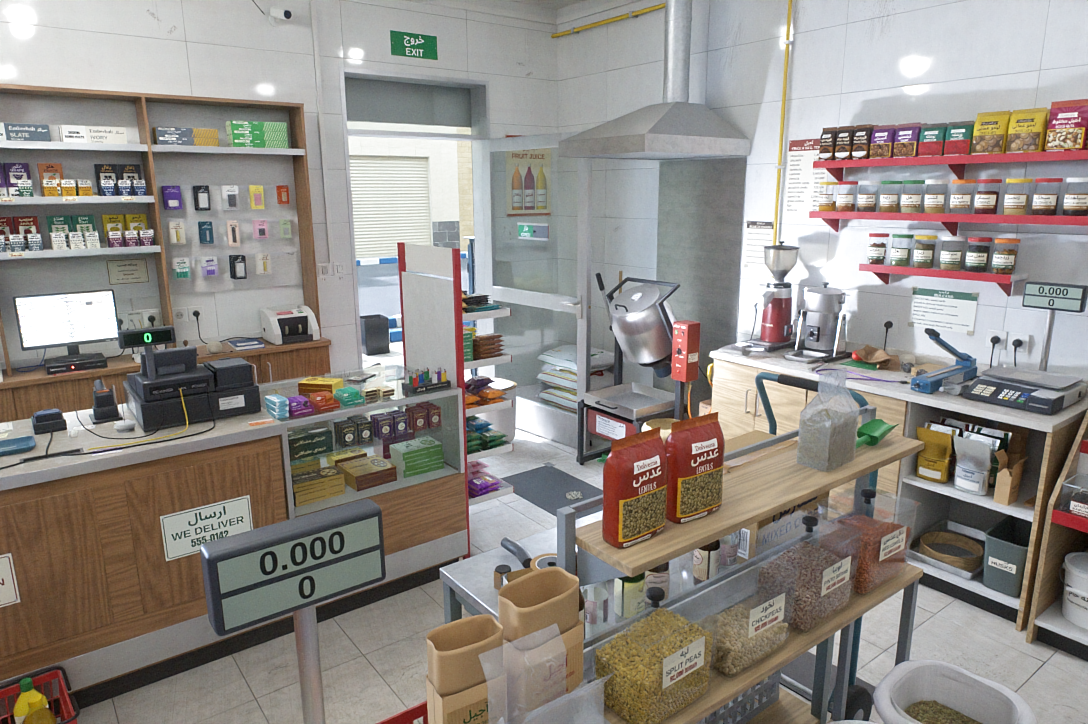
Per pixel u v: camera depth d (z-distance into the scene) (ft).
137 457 7.916
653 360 14.291
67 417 9.126
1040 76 9.944
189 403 8.737
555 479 14.625
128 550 8.116
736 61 13.793
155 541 8.253
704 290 15.181
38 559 7.583
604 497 4.051
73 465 7.560
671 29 13.552
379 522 3.149
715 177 14.535
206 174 13.578
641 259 16.574
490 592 5.805
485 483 11.369
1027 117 9.644
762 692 7.157
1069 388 9.493
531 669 3.762
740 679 4.654
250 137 13.390
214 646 9.007
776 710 7.225
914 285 11.721
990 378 10.019
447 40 16.063
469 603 5.942
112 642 8.187
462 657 3.541
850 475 5.092
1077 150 9.209
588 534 4.223
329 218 15.119
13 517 7.382
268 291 14.689
